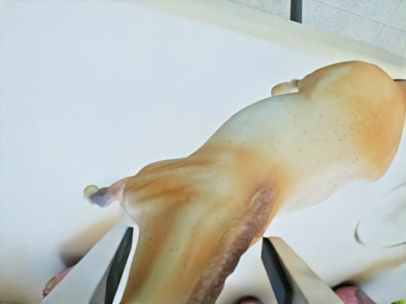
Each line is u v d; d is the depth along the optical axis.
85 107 0.296
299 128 0.148
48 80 0.277
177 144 0.331
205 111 0.313
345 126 0.148
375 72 0.169
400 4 1.151
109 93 0.291
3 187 0.335
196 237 0.116
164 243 0.117
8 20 0.247
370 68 0.171
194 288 0.103
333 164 0.148
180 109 0.309
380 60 0.319
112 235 0.115
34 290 0.438
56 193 0.348
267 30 0.283
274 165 0.141
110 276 0.094
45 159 0.322
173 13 0.260
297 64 0.297
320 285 0.094
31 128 0.301
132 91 0.292
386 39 1.220
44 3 0.244
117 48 0.269
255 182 0.135
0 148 0.309
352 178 0.152
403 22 1.190
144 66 0.281
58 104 0.291
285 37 0.287
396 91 0.170
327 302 0.085
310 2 1.108
